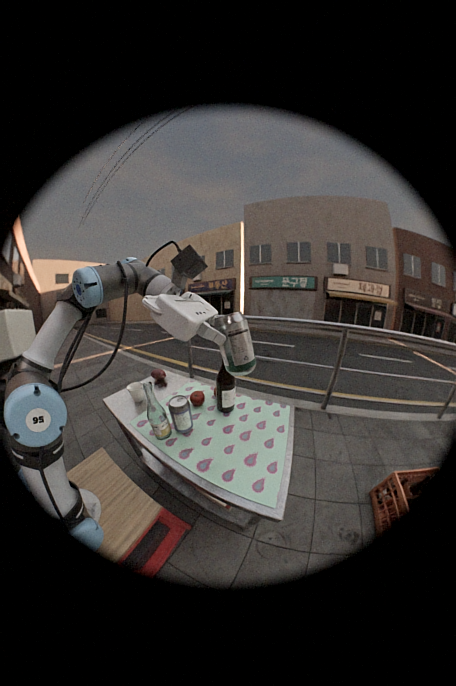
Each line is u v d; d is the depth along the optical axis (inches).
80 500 2.74
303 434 36.15
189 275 8.98
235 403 20.58
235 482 8.90
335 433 33.71
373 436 27.54
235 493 7.90
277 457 11.16
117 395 20.22
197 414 17.92
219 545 10.20
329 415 42.37
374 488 12.28
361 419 36.28
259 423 16.24
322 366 43.79
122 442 30.49
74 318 6.54
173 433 14.22
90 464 9.43
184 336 6.48
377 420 33.15
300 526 12.00
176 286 8.87
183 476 9.35
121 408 17.22
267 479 8.97
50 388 3.30
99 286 5.28
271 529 12.63
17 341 15.57
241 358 9.29
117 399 19.15
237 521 12.50
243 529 13.02
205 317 8.12
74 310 6.28
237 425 16.05
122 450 27.86
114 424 36.50
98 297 5.54
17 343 15.53
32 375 3.14
